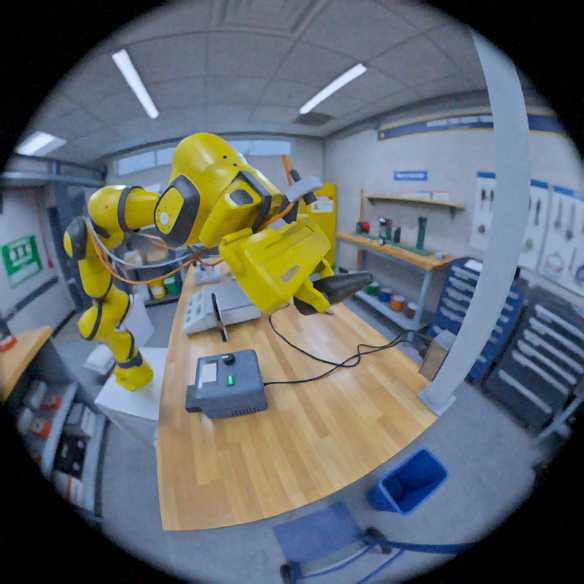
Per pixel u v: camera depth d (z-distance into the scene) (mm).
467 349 290
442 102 1047
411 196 1750
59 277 1977
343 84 1239
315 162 3268
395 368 515
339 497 667
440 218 1641
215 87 1159
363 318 2289
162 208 224
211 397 349
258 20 430
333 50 747
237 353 466
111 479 504
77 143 989
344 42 635
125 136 1493
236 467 283
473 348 276
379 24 389
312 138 3038
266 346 641
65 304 2090
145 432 936
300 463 297
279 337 683
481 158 999
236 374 404
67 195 1084
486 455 594
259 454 315
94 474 425
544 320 574
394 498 591
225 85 1162
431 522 374
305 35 592
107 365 1253
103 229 323
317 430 368
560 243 542
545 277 723
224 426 373
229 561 284
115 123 1096
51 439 287
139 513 387
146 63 516
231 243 185
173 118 1551
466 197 1294
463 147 1113
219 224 180
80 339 1739
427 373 388
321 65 955
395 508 368
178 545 295
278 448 330
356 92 1365
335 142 2837
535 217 711
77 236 272
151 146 2079
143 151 2110
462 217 1400
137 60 441
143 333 1846
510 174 151
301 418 400
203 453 302
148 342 1887
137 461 711
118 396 531
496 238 210
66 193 1063
